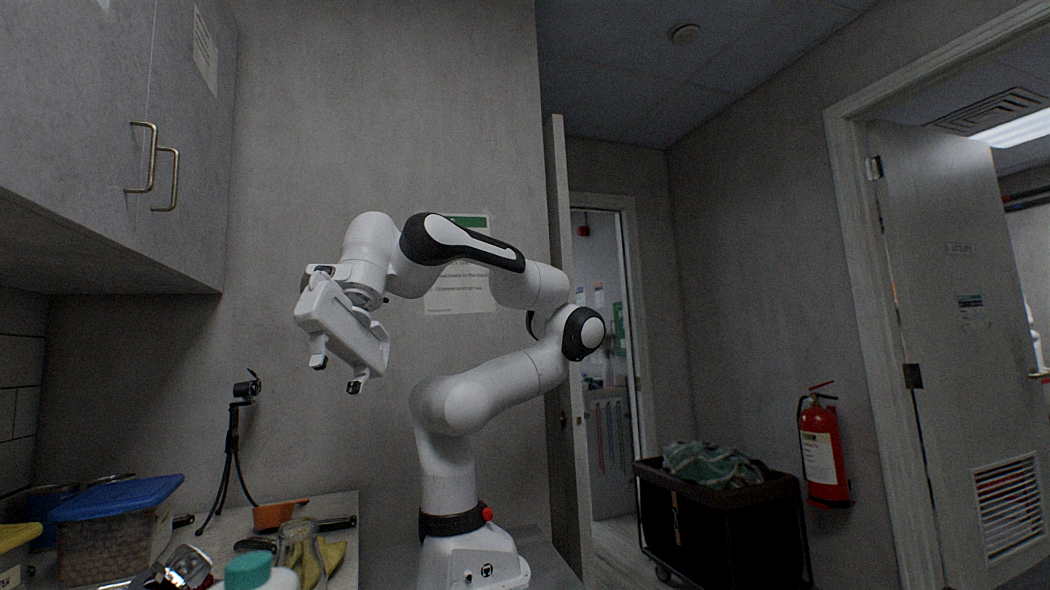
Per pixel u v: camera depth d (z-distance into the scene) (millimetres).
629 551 2636
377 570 890
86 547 661
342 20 1278
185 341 1018
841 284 1887
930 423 1696
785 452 2132
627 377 3410
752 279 2322
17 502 824
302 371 1095
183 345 1016
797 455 2073
